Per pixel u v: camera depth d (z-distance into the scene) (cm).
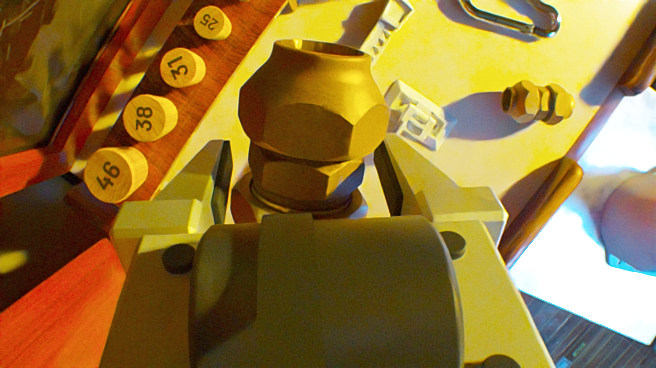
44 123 38.2
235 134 43.0
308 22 40.6
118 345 5.8
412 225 6.0
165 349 5.8
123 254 8.8
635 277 66.2
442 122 42.5
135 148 36.3
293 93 10.3
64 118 37.7
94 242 47.8
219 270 5.2
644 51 39.8
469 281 6.8
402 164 11.6
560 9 40.1
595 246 64.7
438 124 42.5
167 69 31.8
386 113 11.9
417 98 41.7
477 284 6.8
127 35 36.5
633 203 58.3
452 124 42.5
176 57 31.6
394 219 6.2
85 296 33.6
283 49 10.5
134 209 9.1
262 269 5.1
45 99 38.6
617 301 67.2
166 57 31.6
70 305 31.5
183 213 9.0
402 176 11.2
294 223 5.8
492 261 7.2
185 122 35.8
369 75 11.2
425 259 5.4
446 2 40.1
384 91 42.1
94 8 36.7
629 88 39.9
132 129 32.5
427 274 5.2
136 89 35.1
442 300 5.0
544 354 5.7
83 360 27.9
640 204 57.1
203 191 10.3
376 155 13.6
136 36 38.1
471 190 9.7
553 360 152.6
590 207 63.2
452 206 9.2
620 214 60.0
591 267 65.6
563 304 67.1
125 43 37.0
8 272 48.8
